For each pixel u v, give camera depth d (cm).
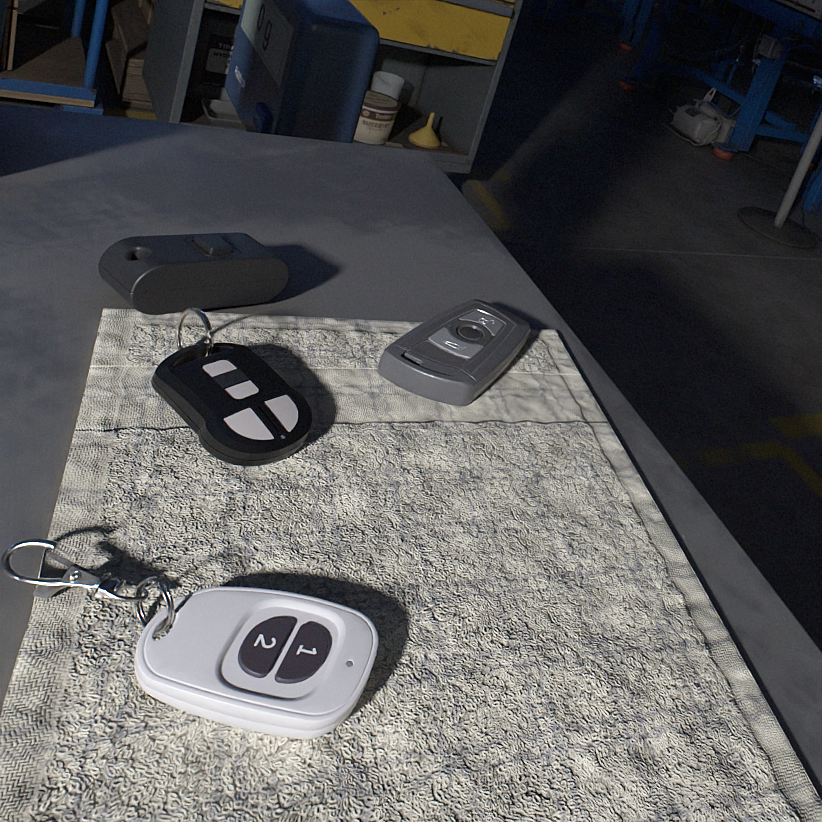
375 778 22.9
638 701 27.4
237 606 24.7
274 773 22.3
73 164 46.8
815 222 373.9
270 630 24.4
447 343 39.2
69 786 20.9
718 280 274.0
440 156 240.9
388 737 23.9
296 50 72.6
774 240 330.0
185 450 30.6
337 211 51.5
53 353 33.6
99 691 22.9
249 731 23.0
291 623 24.7
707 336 234.4
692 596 32.1
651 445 40.3
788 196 340.4
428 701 25.1
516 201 277.3
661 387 201.6
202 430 30.5
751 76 682.9
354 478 31.7
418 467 33.3
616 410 41.9
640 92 500.5
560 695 26.6
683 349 222.6
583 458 37.0
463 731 24.7
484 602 28.7
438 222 54.6
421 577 28.7
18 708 22.0
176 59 201.7
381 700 24.7
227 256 38.2
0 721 21.7
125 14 273.7
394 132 249.8
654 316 234.4
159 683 22.5
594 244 266.4
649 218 305.5
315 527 29.3
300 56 72.5
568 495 34.6
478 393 38.1
